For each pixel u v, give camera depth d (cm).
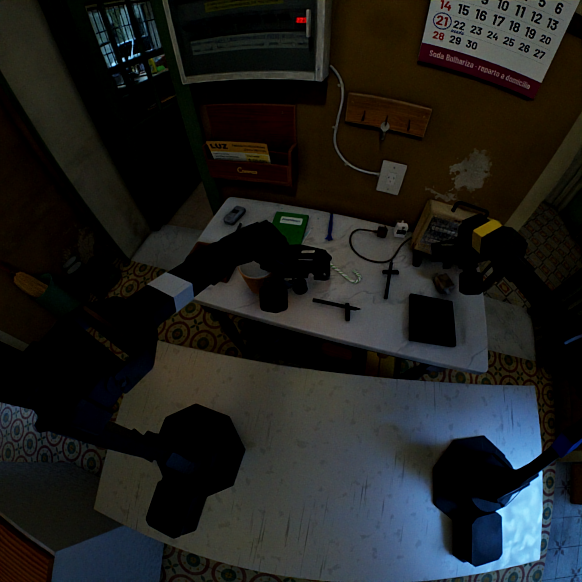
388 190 74.9
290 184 76.8
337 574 34.1
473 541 31.7
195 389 55.0
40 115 77.1
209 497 42.6
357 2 33.2
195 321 155.1
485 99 42.0
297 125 65.0
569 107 33.0
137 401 52.7
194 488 41.6
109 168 136.2
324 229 85.0
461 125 50.1
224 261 30.1
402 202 77.8
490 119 45.5
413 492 42.6
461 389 53.9
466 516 36.9
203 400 53.7
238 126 68.5
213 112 65.3
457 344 63.1
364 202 82.9
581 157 170.1
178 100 62.3
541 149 44.8
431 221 64.4
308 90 54.9
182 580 77.2
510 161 51.9
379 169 70.3
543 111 37.2
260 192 92.0
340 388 55.4
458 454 45.3
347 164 71.3
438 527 37.9
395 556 35.4
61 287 126.3
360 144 65.1
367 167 71.0
